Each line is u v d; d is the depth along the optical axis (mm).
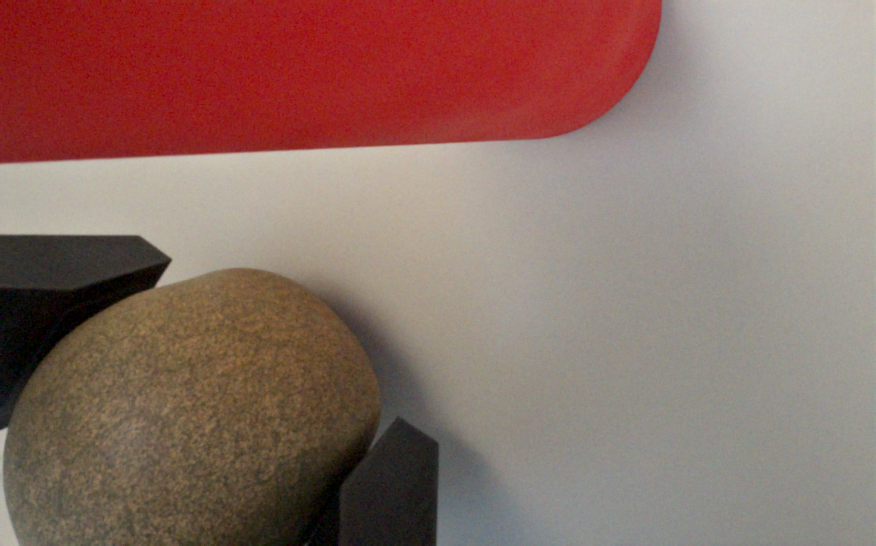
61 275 90
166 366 81
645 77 113
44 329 87
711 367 99
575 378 105
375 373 114
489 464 105
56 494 72
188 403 79
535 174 115
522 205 114
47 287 86
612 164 111
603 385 103
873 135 101
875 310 95
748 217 103
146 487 73
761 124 106
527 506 102
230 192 132
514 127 82
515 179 116
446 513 105
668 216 107
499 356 109
